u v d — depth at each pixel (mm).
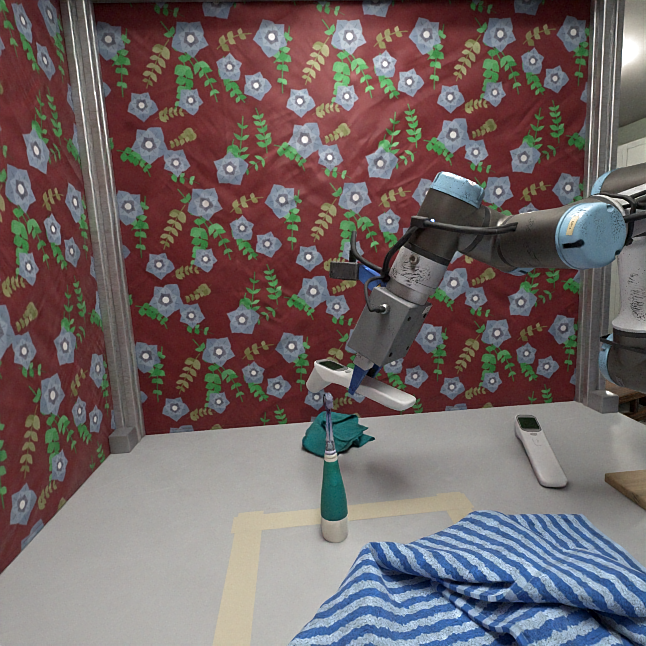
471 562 410
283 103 791
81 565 494
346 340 868
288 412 880
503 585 396
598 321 873
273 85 785
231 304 838
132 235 804
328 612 393
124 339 793
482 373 902
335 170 817
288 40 776
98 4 743
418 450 735
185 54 766
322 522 512
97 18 746
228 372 858
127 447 783
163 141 784
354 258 585
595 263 395
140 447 806
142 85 768
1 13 552
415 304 520
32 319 577
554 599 366
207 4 757
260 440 809
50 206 638
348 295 854
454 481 631
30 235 584
